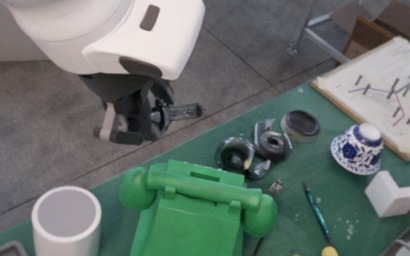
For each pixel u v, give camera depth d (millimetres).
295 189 866
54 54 341
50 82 2038
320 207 849
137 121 488
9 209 1584
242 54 2472
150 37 333
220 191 648
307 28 2457
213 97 2189
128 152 1858
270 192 849
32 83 2012
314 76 2468
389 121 1043
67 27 311
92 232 624
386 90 1123
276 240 781
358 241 814
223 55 2432
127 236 730
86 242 626
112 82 388
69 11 302
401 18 2485
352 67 1161
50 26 310
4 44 2005
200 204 646
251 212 662
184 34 336
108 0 314
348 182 906
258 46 2553
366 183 914
